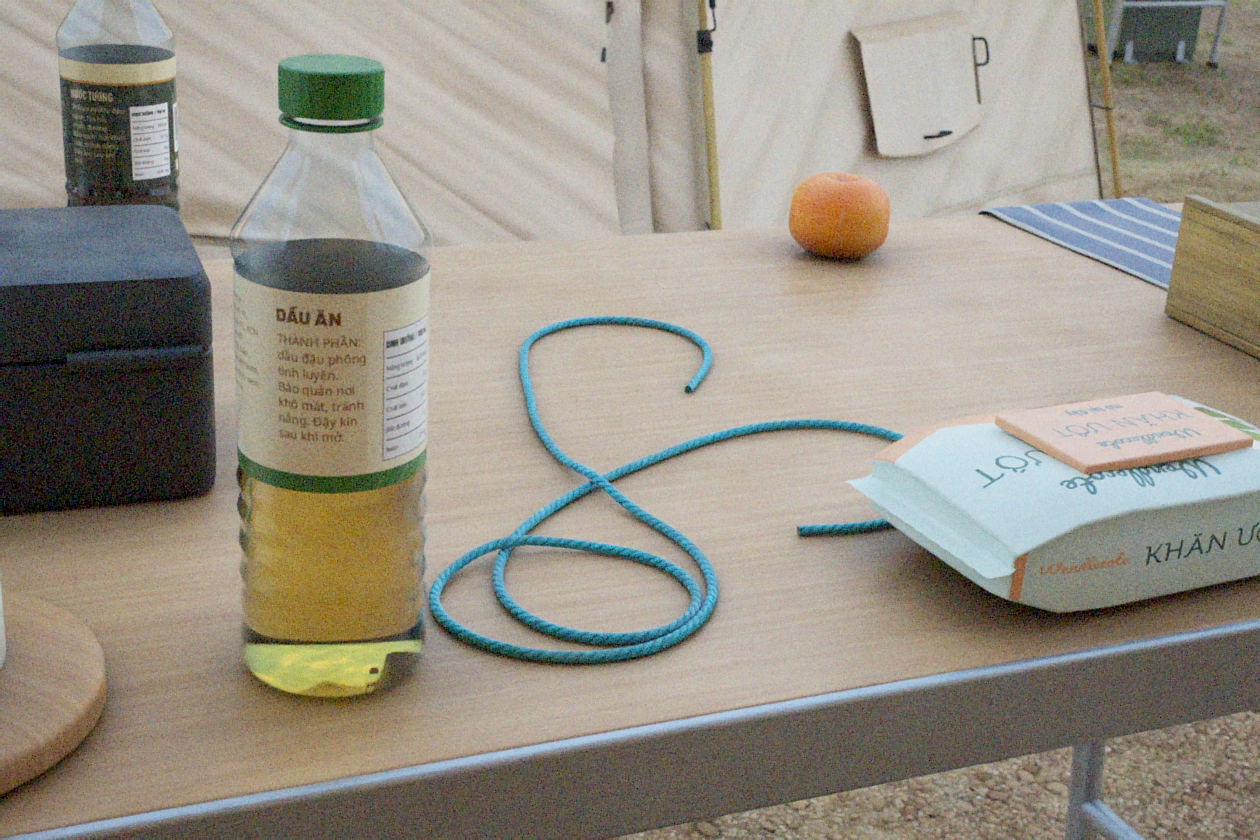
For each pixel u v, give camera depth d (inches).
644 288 41.70
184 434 28.73
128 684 23.72
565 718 23.54
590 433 33.02
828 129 125.77
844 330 39.60
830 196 43.94
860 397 35.64
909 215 134.52
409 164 114.24
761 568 28.10
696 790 24.06
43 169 117.01
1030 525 26.16
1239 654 27.37
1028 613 27.16
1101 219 49.91
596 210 113.24
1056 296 43.00
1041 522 26.15
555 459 31.76
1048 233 48.10
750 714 24.02
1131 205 51.44
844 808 74.64
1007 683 25.63
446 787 22.42
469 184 113.97
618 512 29.78
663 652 25.37
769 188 119.18
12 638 23.37
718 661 25.22
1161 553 27.02
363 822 22.12
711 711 23.95
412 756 22.48
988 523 26.48
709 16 112.90
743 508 30.23
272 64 114.41
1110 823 56.58
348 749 22.55
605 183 112.98
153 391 28.29
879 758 25.18
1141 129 213.51
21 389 27.55
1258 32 295.66
